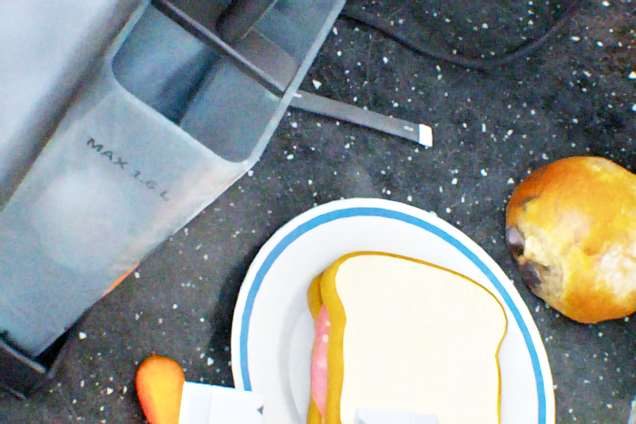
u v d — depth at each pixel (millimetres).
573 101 944
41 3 412
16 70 400
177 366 748
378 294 799
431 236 862
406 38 926
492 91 953
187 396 266
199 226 811
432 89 929
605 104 935
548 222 878
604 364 913
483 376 809
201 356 782
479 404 801
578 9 868
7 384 704
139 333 769
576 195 881
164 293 785
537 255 881
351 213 839
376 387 775
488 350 818
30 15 408
